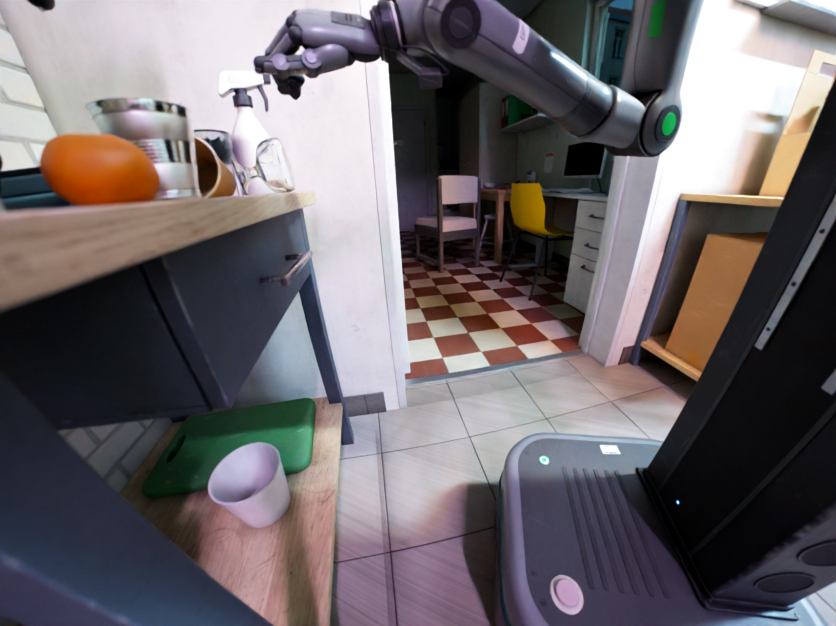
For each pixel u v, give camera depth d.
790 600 0.282
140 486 0.551
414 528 0.652
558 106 0.315
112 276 0.169
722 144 0.835
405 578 0.552
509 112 2.696
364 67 0.581
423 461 0.838
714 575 0.311
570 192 1.870
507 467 0.552
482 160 3.163
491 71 0.280
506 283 2.276
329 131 0.627
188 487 0.534
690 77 0.716
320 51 0.270
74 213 0.092
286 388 0.921
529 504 0.471
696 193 0.903
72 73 0.467
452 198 2.342
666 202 0.895
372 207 0.729
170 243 0.146
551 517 0.446
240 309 0.281
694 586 0.329
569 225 2.287
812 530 0.220
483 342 1.469
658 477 0.452
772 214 1.027
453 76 4.060
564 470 0.525
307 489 0.562
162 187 0.236
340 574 0.559
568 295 1.784
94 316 0.177
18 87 0.433
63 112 0.490
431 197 4.797
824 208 0.224
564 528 0.427
